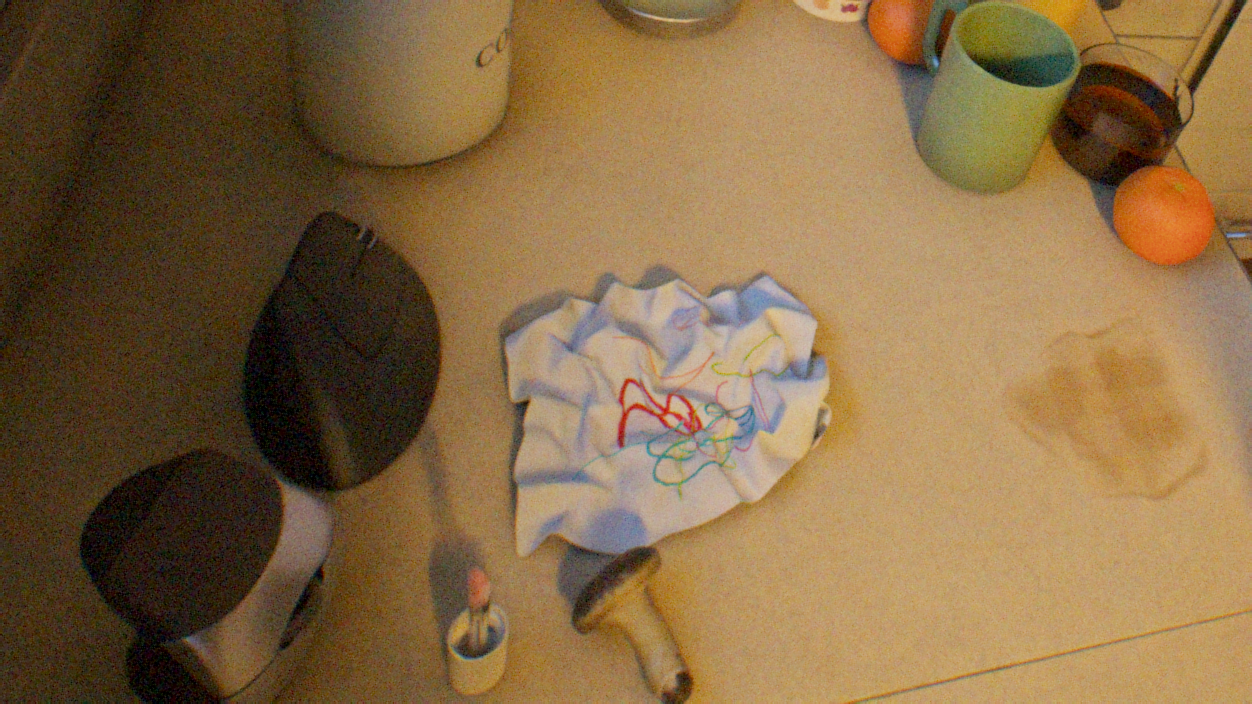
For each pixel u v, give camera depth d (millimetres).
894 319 581
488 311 516
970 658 459
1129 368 602
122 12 555
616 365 501
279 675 362
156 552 328
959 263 625
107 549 324
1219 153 1681
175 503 338
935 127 658
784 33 736
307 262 438
